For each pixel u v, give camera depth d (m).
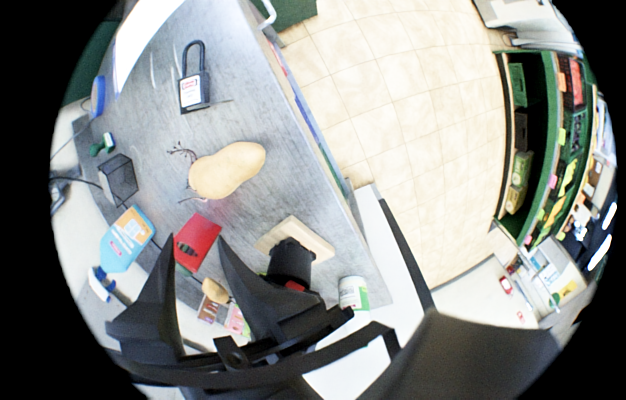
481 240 1.782
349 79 0.861
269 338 0.056
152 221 0.227
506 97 0.785
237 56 0.120
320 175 0.191
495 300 1.378
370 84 0.877
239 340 0.403
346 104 0.936
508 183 1.147
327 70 0.830
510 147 0.986
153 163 0.164
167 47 0.086
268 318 0.059
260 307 0.063
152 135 0.143
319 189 0.200
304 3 0.459
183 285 0.333
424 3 0.536
